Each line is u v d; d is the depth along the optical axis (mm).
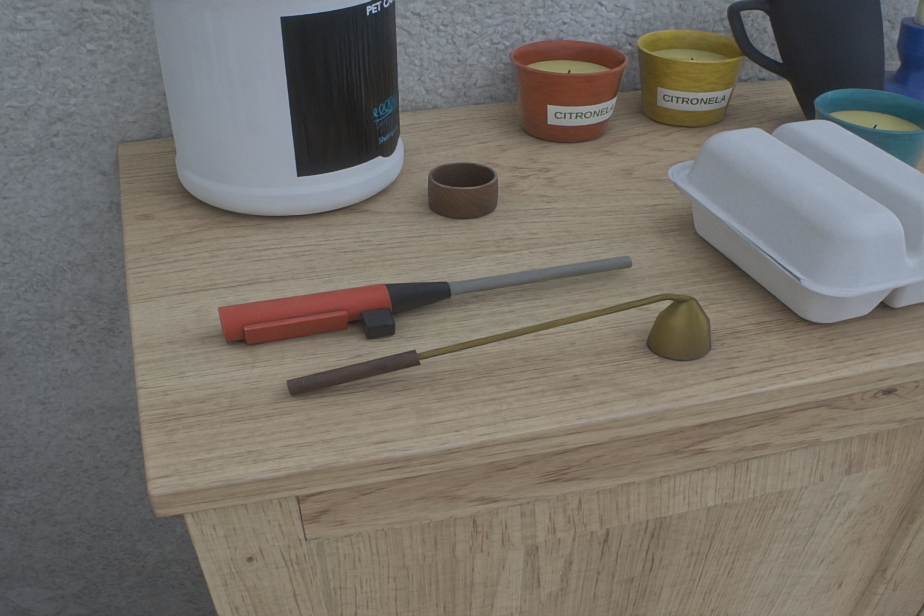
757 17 898
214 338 578
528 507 585
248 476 481
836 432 609
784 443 601
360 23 626
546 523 595
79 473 1037
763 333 587
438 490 541
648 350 572
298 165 666
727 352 570
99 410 990
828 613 783
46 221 840
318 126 652
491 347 573
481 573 606
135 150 796
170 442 501
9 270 860
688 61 789
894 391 599
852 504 675
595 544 618
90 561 1131
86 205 841
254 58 613
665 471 586
